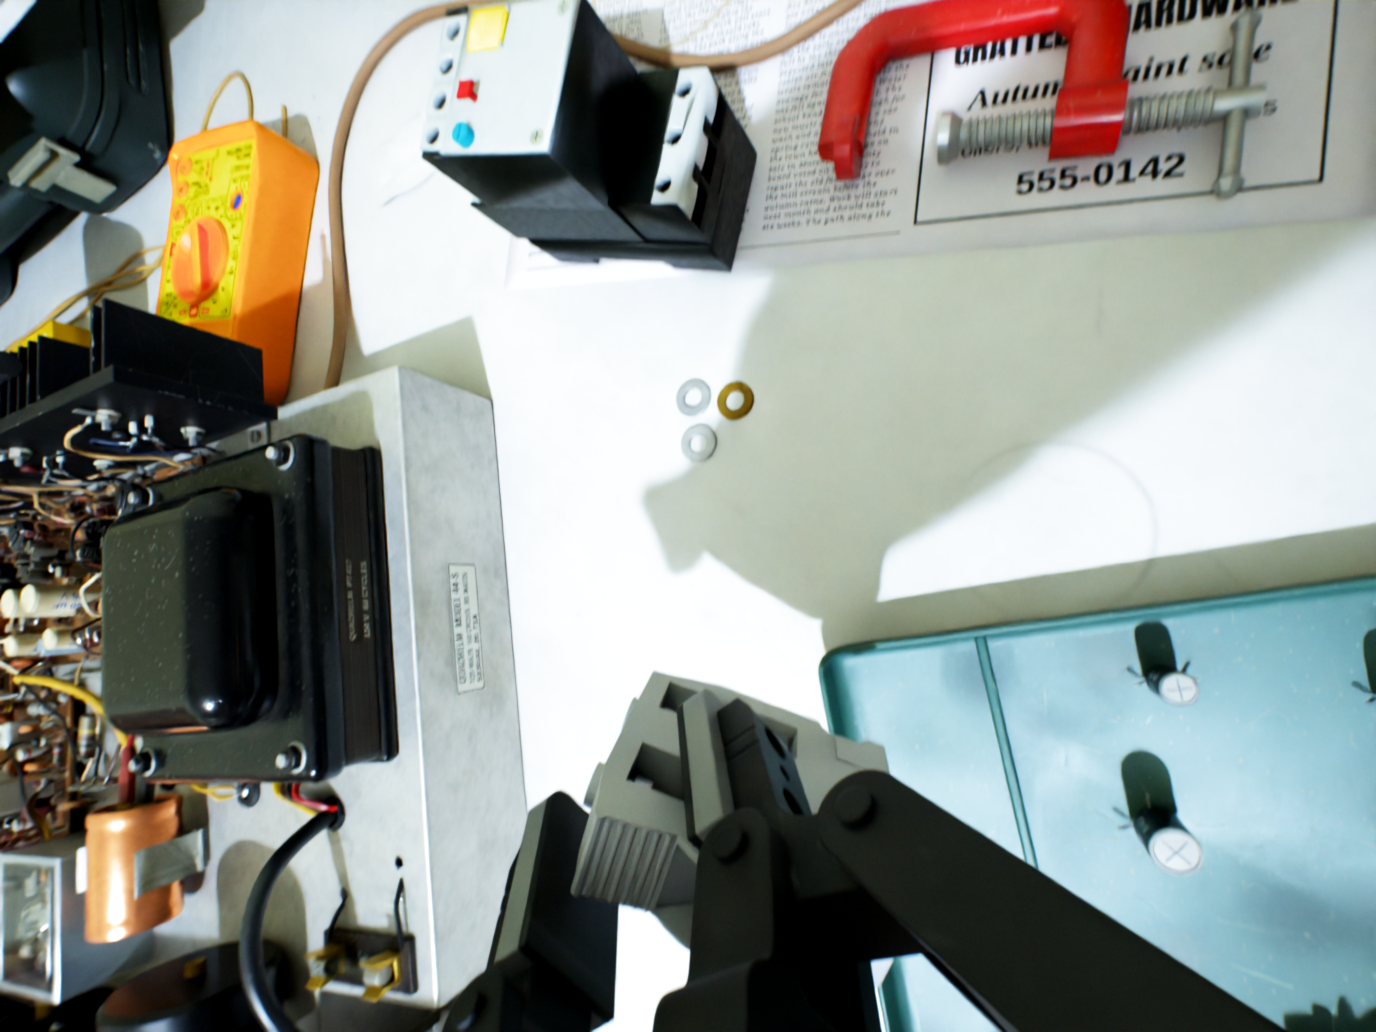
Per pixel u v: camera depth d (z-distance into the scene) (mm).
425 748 227
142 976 230
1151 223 193
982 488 207
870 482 221
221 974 224
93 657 303
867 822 77
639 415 261
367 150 343
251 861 258
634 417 262
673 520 251
